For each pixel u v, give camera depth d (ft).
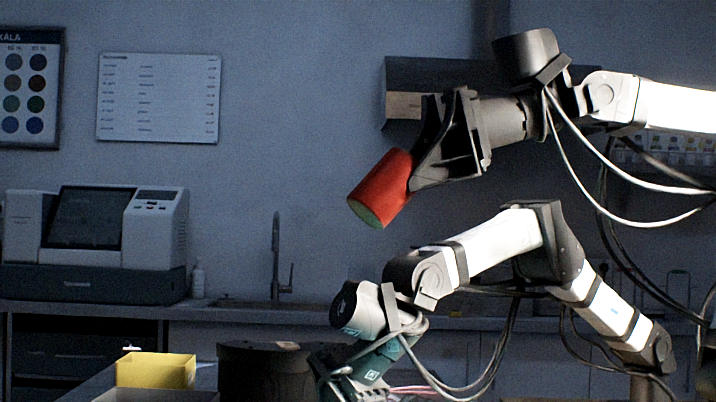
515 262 5.309
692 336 12.697
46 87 14.487
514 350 12.651
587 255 14.630
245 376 5.564
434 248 4.852
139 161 14.533
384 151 14.601
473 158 3.930
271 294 14.220
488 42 13.909
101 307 12.433
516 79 4.086
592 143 14.660
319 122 14.591
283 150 14.574
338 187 14.580
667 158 14.678
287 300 14.537
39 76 14.488
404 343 4.632
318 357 4.801
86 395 6.151
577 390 12.657
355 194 3.920
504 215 5.116
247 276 14.533
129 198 13.475
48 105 14.483
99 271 12.588
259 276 14.536
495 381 12.640
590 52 14.684
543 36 4.118
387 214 3.915
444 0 14.657
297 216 14.561
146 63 14.515
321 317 12.482
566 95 4.126
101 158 14.523
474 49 14.009
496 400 12.636
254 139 14.569
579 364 12.663
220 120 14.565
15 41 14.490
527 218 5.049
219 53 14.582
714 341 4.314
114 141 14.531
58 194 13.600
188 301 13.719
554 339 12.663
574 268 5.163
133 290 12.592
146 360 6.451
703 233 14.669
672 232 14.660
